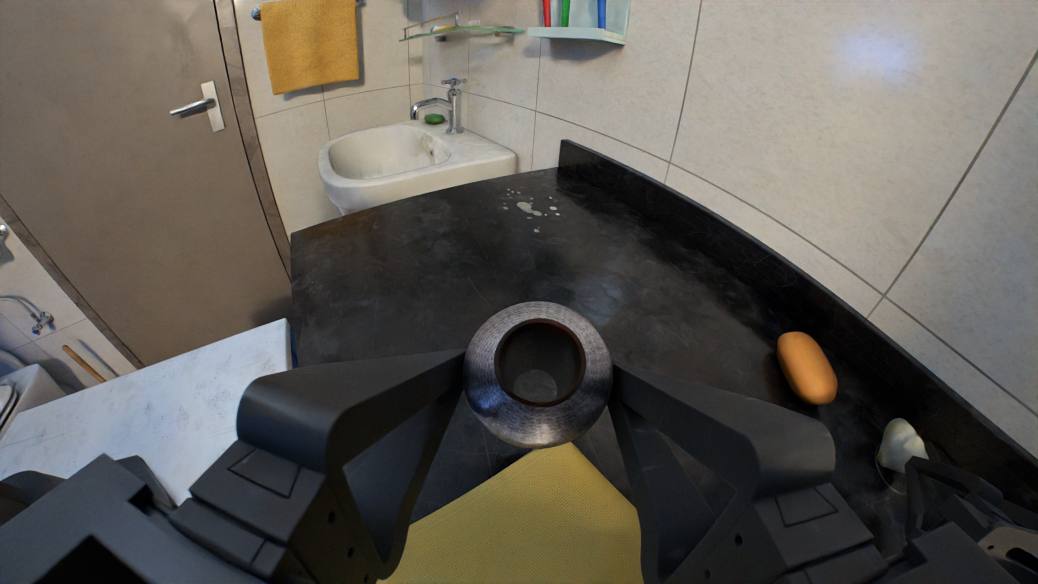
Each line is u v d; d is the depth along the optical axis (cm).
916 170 14.5
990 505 5.1
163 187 62.4
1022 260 8.7
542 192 46.1
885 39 12.7
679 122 34.6
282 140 82.5
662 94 34.9
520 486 15.8
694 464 17.4
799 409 19.9
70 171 40.1
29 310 40.9
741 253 32.2
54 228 41.7
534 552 13.0
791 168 25.0
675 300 29.8
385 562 5.2
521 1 47.3
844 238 22.2
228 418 22.5
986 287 11.2
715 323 27.6
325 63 71.6
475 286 29.8
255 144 76.5
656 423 7.0
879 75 14.3
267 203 89.4
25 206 33.7
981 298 11.7
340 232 36.0
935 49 10.0
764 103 24.8
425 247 34.1
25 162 30.3
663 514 6.1
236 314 100.7
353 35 70.5
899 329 18.6
